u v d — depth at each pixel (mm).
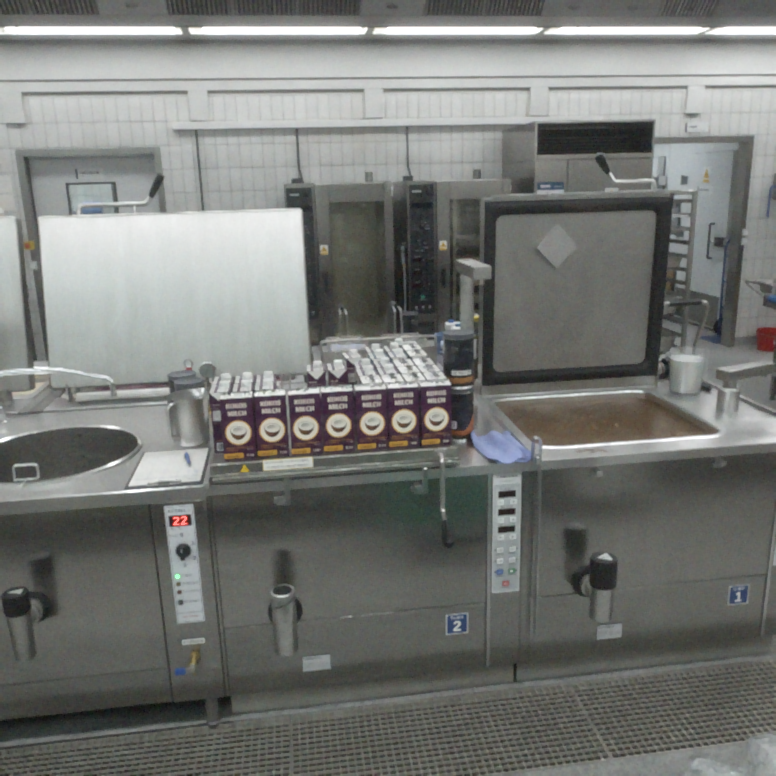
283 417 2220
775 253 7714
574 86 6967
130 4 5595
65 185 6700
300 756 2361
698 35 6787
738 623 2636
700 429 2696
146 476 2286
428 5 5904
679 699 2594
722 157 8367
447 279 6415
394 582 2401
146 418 2894
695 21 6288
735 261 7700
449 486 2341
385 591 2405
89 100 6462
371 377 2397
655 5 6115
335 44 6565
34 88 6349
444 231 6306
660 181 9784
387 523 2344
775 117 7345
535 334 2986
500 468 2334
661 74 7025
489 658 2531
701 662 2767
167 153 6659
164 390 3149
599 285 2964
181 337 3194
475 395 3065
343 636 2429
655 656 2742
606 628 2560
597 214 2879
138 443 2575
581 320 2996
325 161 6863
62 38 6180
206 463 2386
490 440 2528
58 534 2205
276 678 2435
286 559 2328
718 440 2479
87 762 2366
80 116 6486
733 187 8259
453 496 2352
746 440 2472
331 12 5861
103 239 3140
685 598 2577
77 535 2214
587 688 2642
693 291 9135
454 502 2358
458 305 7139
